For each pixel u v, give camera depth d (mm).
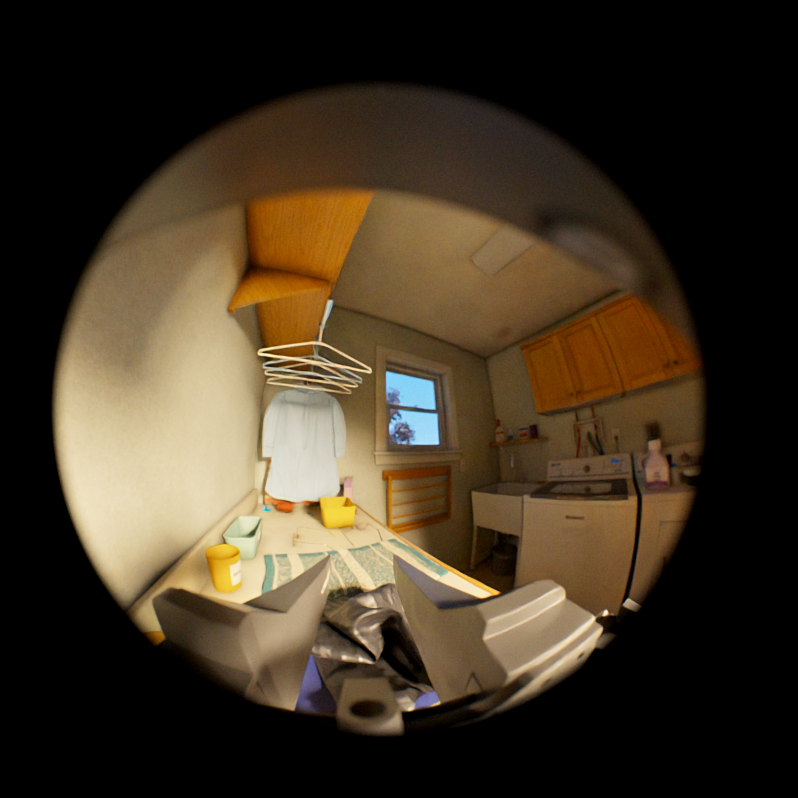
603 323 808
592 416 1078
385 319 1645
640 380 595
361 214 329
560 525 720
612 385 785
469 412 1866
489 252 847
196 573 208
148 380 161
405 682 93
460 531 1487
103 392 85
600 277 751
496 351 2079
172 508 207
